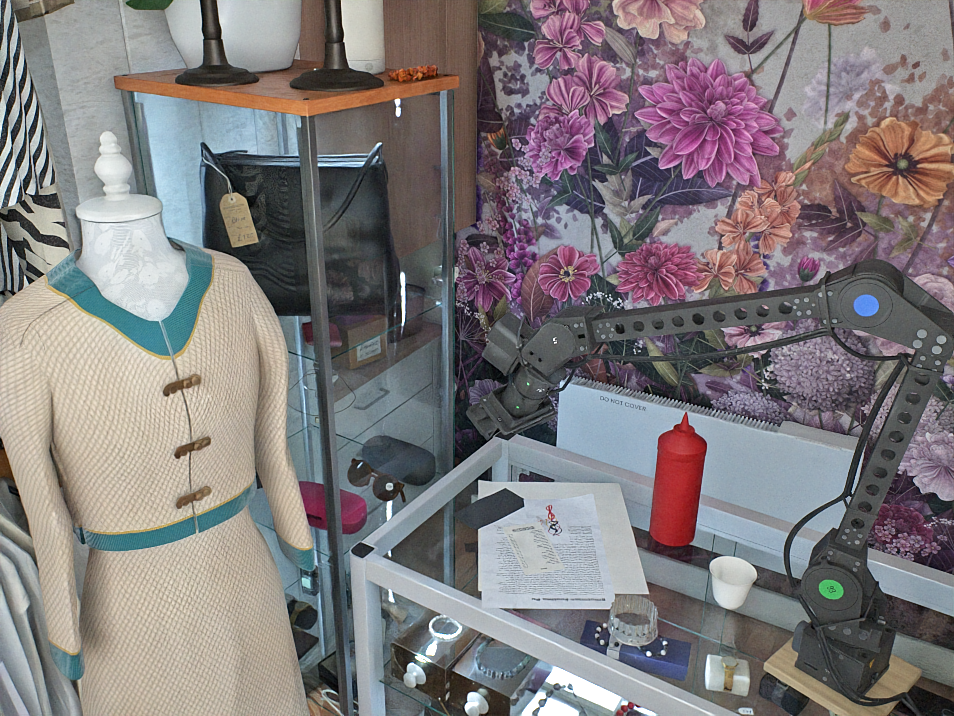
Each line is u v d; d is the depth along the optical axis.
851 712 1.169
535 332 1.233
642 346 2.536
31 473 1.140
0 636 1.496
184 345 1.168
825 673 1.203
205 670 1.366
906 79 1.974
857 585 1.142
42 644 1.556
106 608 1.290
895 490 2.322
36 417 1.113
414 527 1.615
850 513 1.138
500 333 1.271
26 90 1.231
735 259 2.309
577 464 1.752
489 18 2.408
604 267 2.505
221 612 1.362
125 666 1.311
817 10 2.011
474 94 2.496
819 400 2.335
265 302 1.297
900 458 1.082
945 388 2.168
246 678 1.423
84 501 1.205
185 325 1.174
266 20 1.460
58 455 1.182
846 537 1.151
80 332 1.109
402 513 1.592
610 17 2.245
